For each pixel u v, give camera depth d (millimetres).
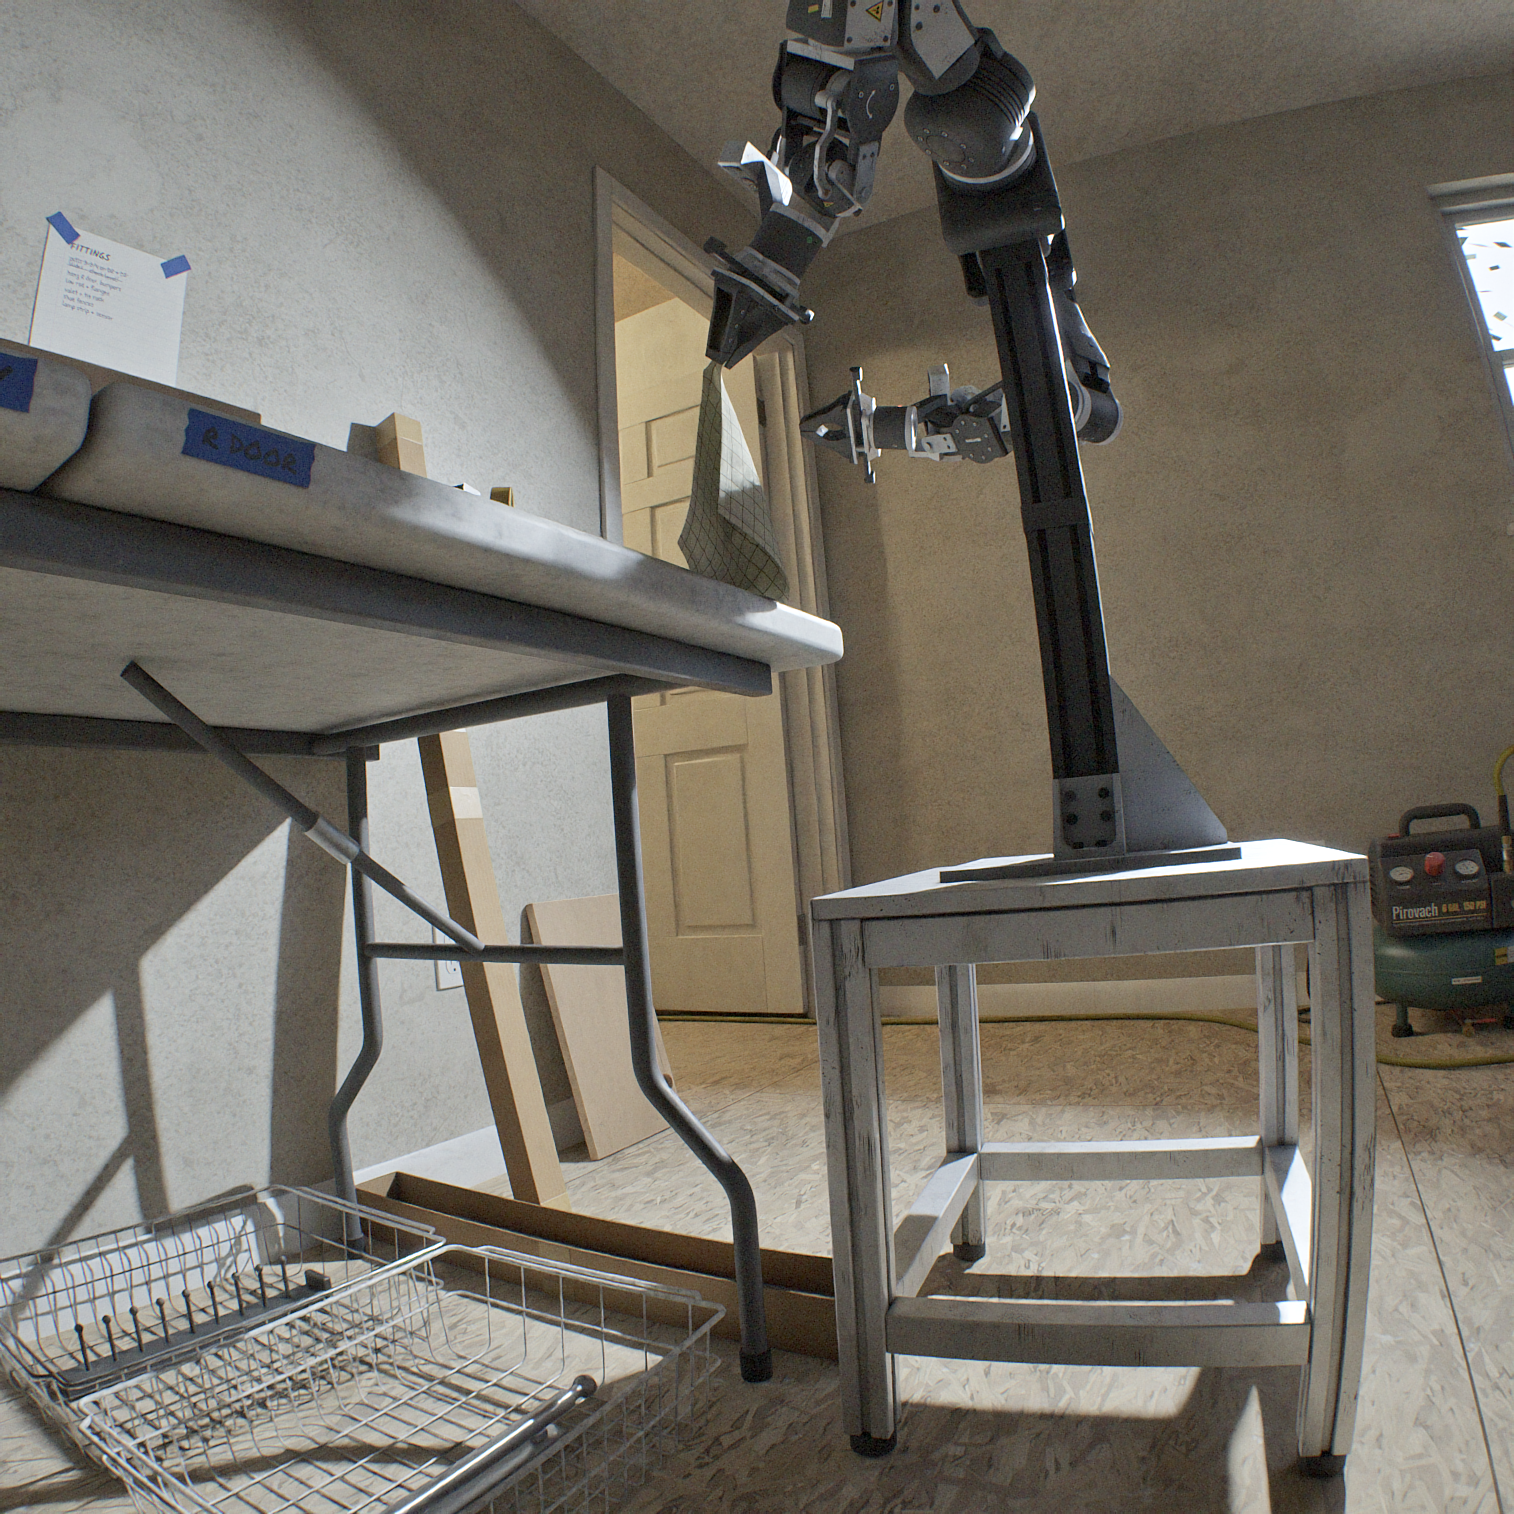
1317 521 2189
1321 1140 572
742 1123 1740
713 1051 2412
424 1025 1419
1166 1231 1051
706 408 832
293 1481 637
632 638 780
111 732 946
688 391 3015
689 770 2952
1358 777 2127
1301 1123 1340
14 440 323
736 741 2876
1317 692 2185
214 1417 717
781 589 887
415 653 799
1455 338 1991
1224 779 2299
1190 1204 1119
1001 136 750
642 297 3202
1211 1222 1051
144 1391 745
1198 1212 1089
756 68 2117
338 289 1385
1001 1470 641
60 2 919
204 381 1172
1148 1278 937
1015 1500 600
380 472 493
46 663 679
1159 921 629
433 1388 814
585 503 1911
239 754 783
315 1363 784
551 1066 1652
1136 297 2428
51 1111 905
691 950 2920
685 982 2925
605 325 2002
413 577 586
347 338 1400
